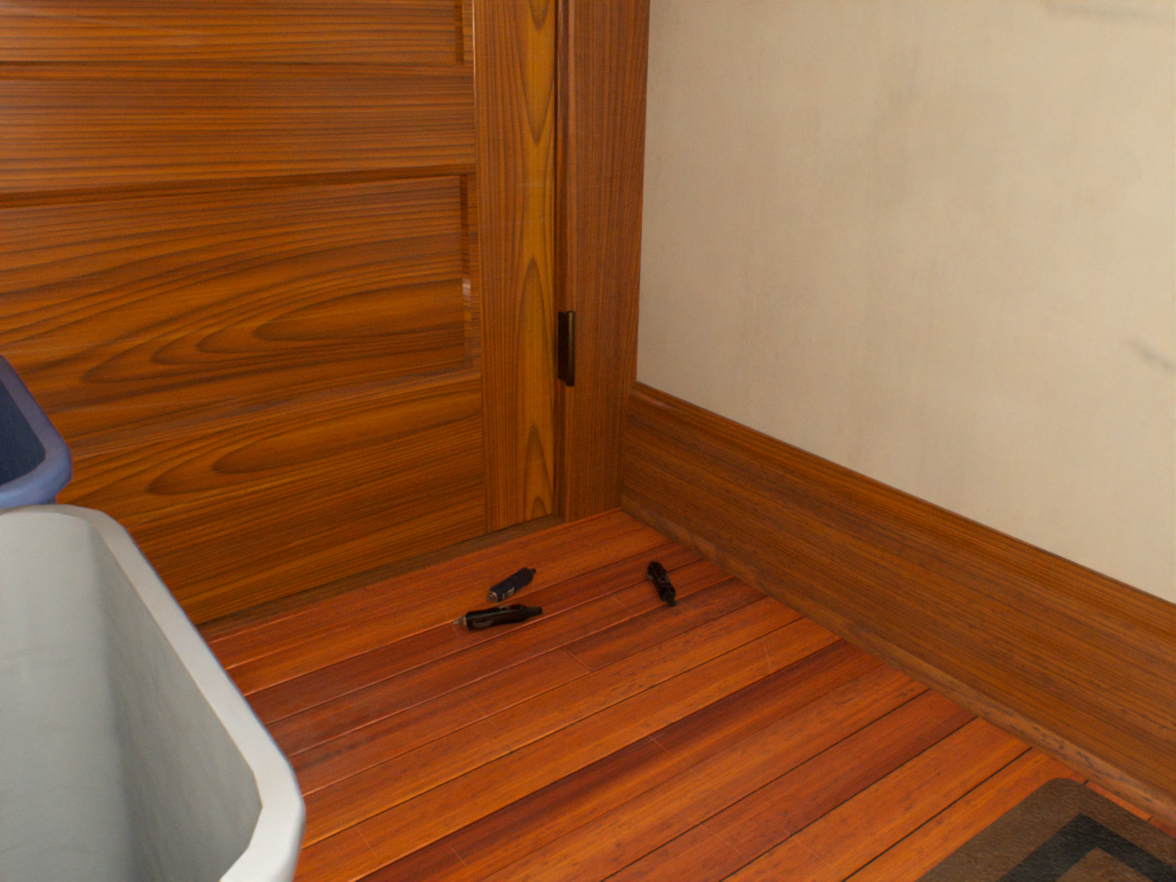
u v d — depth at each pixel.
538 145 1.186
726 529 1.260
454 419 1.233
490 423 1.268
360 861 0.807
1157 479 0.835
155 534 1.047
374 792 0.881
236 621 1.127
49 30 0.868
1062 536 0.915
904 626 1.063
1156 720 0.862
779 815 0.864
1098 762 0.911
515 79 1.141
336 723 0.968
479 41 1.100
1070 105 0.828
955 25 0.893
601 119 1.204
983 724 0.985
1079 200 0.838
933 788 0.899
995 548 0.961
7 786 0.521
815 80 1.027
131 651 0.454
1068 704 0.927
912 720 0.989
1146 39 0.771
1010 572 0.950
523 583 1.200
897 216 0.983
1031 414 0.914
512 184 1.181
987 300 0.925
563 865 0.807
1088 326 0.855
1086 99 0.816
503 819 0.854
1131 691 0.875
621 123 1.224
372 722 0.972
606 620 1.148
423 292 1.169
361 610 1.158
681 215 1.230
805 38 1.026
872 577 1.084
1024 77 0.854
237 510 1.095
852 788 0.897
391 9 1.045
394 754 0.928
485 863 0.808
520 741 0.948
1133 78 0.785
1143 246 0.805
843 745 0.952
